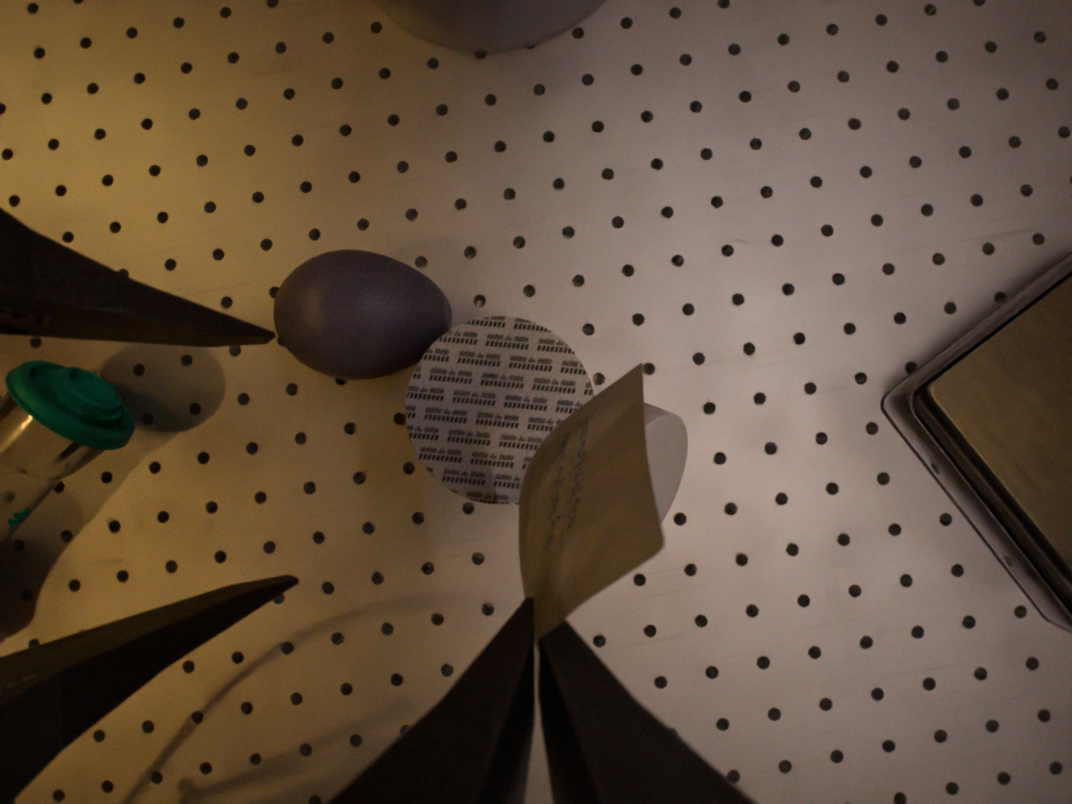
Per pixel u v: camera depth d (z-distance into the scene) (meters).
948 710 0.290
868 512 0.295
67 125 0.314
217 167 0.311
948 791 0.291
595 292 0.303
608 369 0.301
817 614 0.293
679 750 0.071
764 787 0.290
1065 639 0.290
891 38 0.305
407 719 0.296
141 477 0.305
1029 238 0.299
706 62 0.307
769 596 0.294
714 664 0.293
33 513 0.305
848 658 0.292
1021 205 0.300
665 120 0.306
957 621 0.292
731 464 0.298
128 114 0.313
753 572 0.295
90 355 0.308
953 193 0.301
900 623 0.292
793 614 0.294
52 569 0.304
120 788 0.298
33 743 0.122
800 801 0.290
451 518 0.300
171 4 0.316
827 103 0.305
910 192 0.301
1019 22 0.304
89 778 0.298
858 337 0.299
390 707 0.296
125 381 0.307
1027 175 0.300
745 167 0.304
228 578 0.301
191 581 0.302
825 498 0.296
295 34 0.313
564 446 0.158
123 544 0.303
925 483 0.295
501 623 0.297
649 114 0.309
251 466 0.303
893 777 0.289
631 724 0.076
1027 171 0.300
